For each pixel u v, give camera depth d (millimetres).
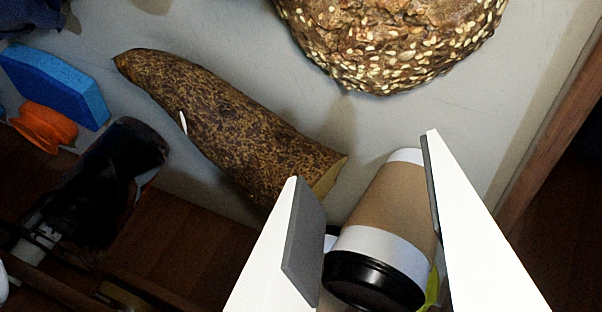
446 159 105
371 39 207
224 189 548
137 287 494
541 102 249
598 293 539
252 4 288
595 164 633
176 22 336
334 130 354
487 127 281
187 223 627
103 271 514
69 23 405
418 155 319
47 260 611
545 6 207
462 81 262
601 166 631
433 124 300
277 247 108
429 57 212
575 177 624
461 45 209
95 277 593
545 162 251
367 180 390
